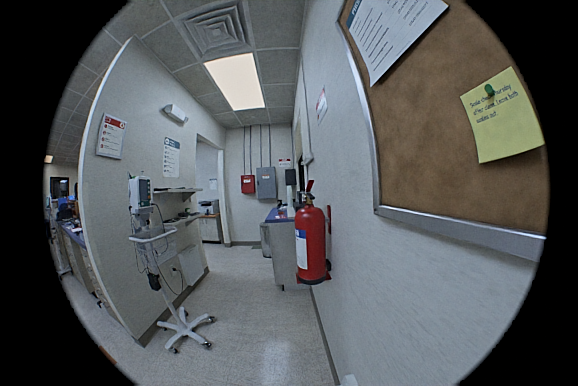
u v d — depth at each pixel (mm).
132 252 596
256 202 2888
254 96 1805
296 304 1196
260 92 1727
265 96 1847
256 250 2640
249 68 1218
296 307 1151
